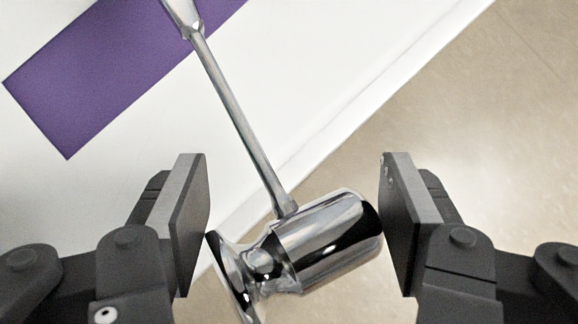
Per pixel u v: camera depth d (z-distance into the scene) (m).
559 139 1.205
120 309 0.068
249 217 0.262
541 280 0.083
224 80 0.151
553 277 0.080
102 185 0.215
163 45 0.220
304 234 0.124
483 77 1.208
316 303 1.149
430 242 0.089
